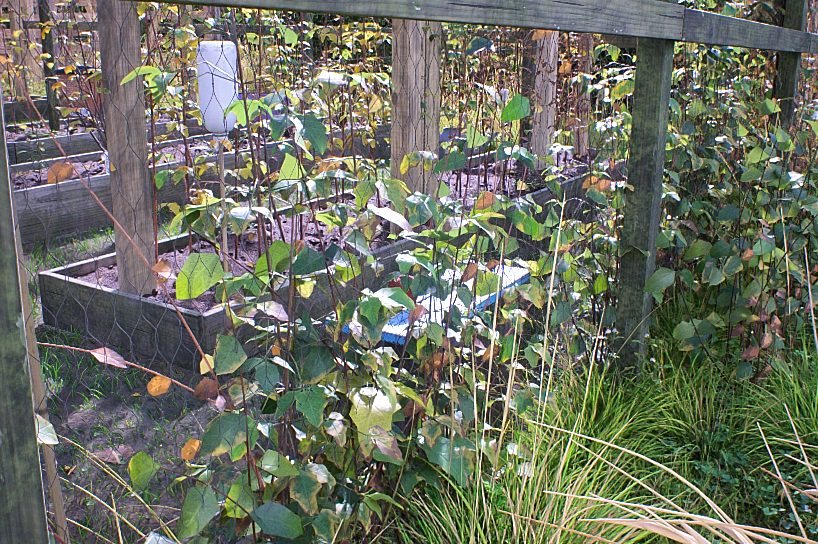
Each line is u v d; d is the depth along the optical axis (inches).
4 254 24.71
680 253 97.03
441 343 52.00
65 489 66.15
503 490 58.78
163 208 156.16
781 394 72.94
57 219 138.85
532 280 65.02
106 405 80.33
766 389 81.93
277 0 31.33
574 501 56.68
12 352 25.46
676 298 96.97
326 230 125.25
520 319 61.54
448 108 141.74
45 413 36.48
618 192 80.60
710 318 78.68
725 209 82.51
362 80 42.44
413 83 116.73
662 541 54.99
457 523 54.96
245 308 40.75
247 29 245.48
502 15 45.50
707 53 91.50
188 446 45.75
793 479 66.19
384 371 47.84
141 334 91.49
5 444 25.77
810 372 84.43
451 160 67.19
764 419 71.78
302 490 42.31
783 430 70.53
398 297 44.89
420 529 58.27
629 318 78.85
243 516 41.59
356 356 45.34
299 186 45.17
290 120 38.84
